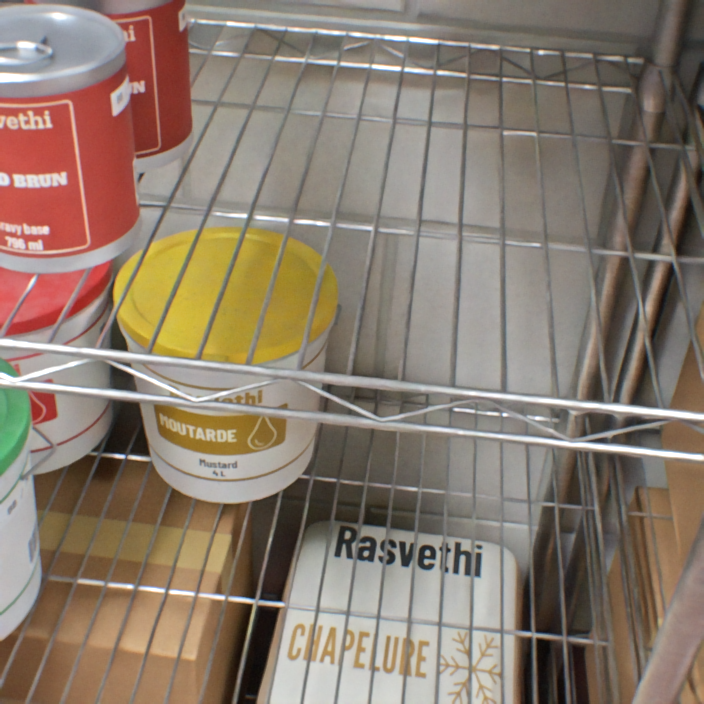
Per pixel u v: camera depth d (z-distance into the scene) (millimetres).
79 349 527
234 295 897
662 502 1097
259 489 957
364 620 1058
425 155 708
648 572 1028
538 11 859
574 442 529
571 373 1088
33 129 522
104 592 875
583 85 881
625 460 1155
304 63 820
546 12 858
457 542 1149
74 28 567
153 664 898
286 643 1039
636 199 921
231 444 906
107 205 569
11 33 557
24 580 829
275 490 971
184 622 914
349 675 1006
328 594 1081
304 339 542
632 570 920
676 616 609
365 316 1071
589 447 529
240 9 887
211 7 888
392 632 1048
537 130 746
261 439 912
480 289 1036
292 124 946
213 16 891
